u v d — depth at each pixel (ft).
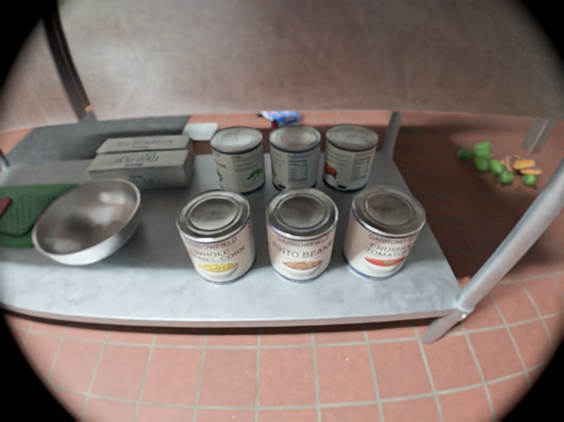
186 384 2.185
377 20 0.608
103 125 5.821
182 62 0.662
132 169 2.762
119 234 2.074
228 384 2.200
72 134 5.569
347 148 2.498
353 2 0.581
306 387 2.188
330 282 2.094
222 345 2.454
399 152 4.934
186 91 0.715
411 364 2.300
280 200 1.967
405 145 5.122
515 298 2.723
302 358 2.372
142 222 2.570
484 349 2.346
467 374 2.192
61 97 0.696
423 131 5.560
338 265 2.210
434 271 2.152
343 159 2.592
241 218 1.831
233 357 2.374
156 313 1.892
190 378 2.225
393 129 3.178
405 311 1.905
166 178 2.875
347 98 0.744
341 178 2.747
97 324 2.545
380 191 2.038
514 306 2.653
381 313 1.900
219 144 2.560
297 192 2.031
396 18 0.604
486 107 0.763
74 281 2.058
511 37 0.618
